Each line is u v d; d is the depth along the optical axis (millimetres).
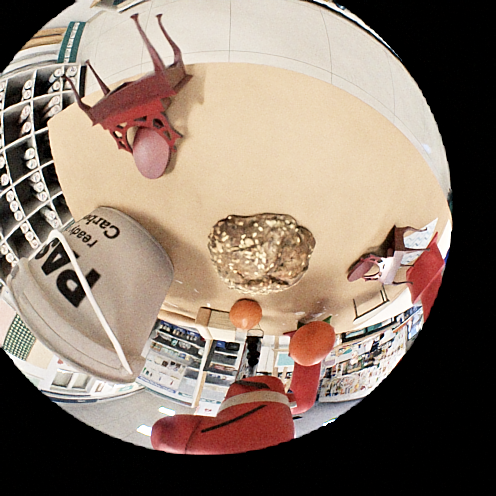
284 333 303
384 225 91
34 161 605
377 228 97
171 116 112
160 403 2550
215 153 121
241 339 3033
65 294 84
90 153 160
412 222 63
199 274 223
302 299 195
